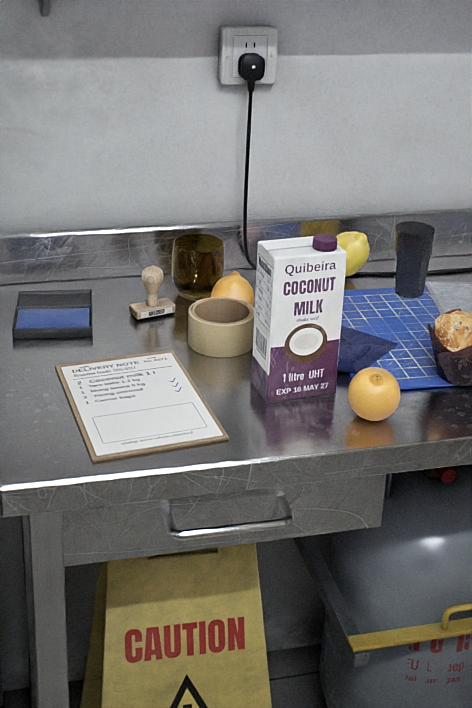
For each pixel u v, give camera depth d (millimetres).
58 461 1099
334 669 1697
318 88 1570
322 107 1583
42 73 1464
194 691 1446
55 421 1176
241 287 1413
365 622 1599
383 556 1546
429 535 1534
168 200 1581
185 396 1228
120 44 1475
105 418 1175
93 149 1523
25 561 1670
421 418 1205
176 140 1548
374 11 1545
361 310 1476
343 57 1561
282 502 1188
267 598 1923
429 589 1523
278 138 1585
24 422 1172
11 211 1529
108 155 1532
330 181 1633
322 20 1531
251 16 1504
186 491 1105
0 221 1531
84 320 1398
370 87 1589
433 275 1619
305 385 1234
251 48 1491
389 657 1590
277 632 1960
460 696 1608
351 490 1212
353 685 1657
